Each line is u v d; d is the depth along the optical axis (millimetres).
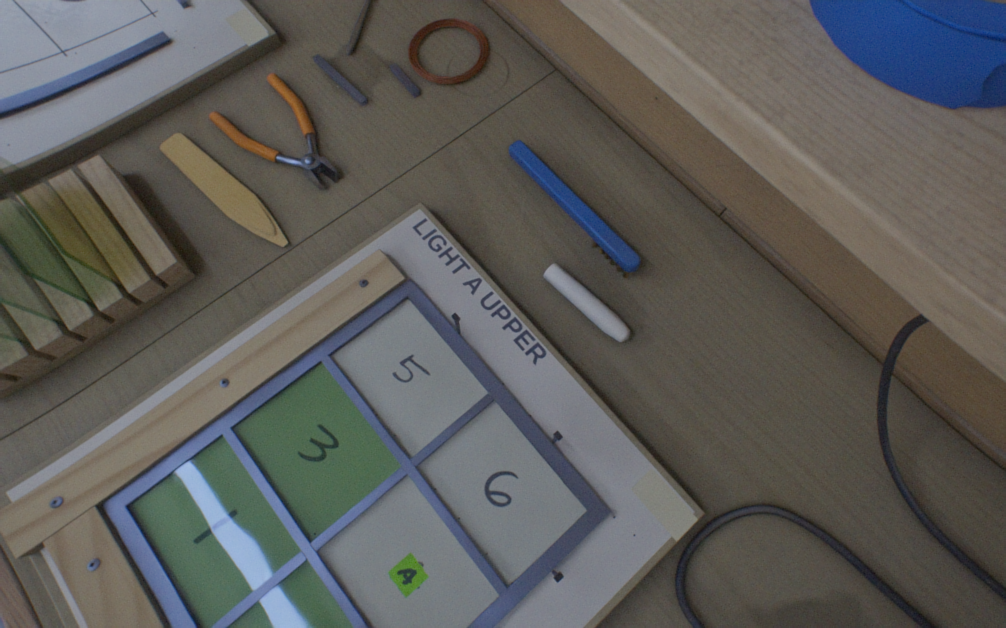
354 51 624
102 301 478
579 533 435
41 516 423
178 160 560
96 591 407
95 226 502
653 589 445
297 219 549
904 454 488
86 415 478
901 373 507
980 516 473
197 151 565
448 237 527
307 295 502
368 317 490
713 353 514
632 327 521
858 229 185
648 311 527
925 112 192
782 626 439
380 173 570
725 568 452
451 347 483
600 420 471
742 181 512
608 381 502
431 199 562
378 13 644
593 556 435
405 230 528
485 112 601
